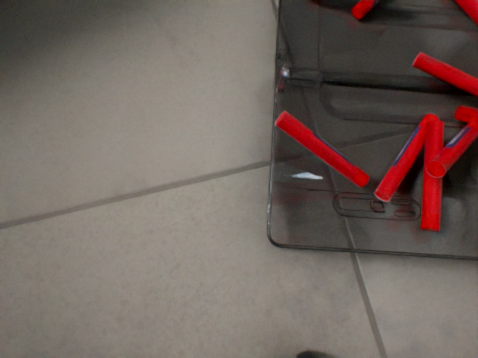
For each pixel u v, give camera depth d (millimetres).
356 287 252
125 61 298
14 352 237
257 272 254
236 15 313
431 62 270
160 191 270
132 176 272
